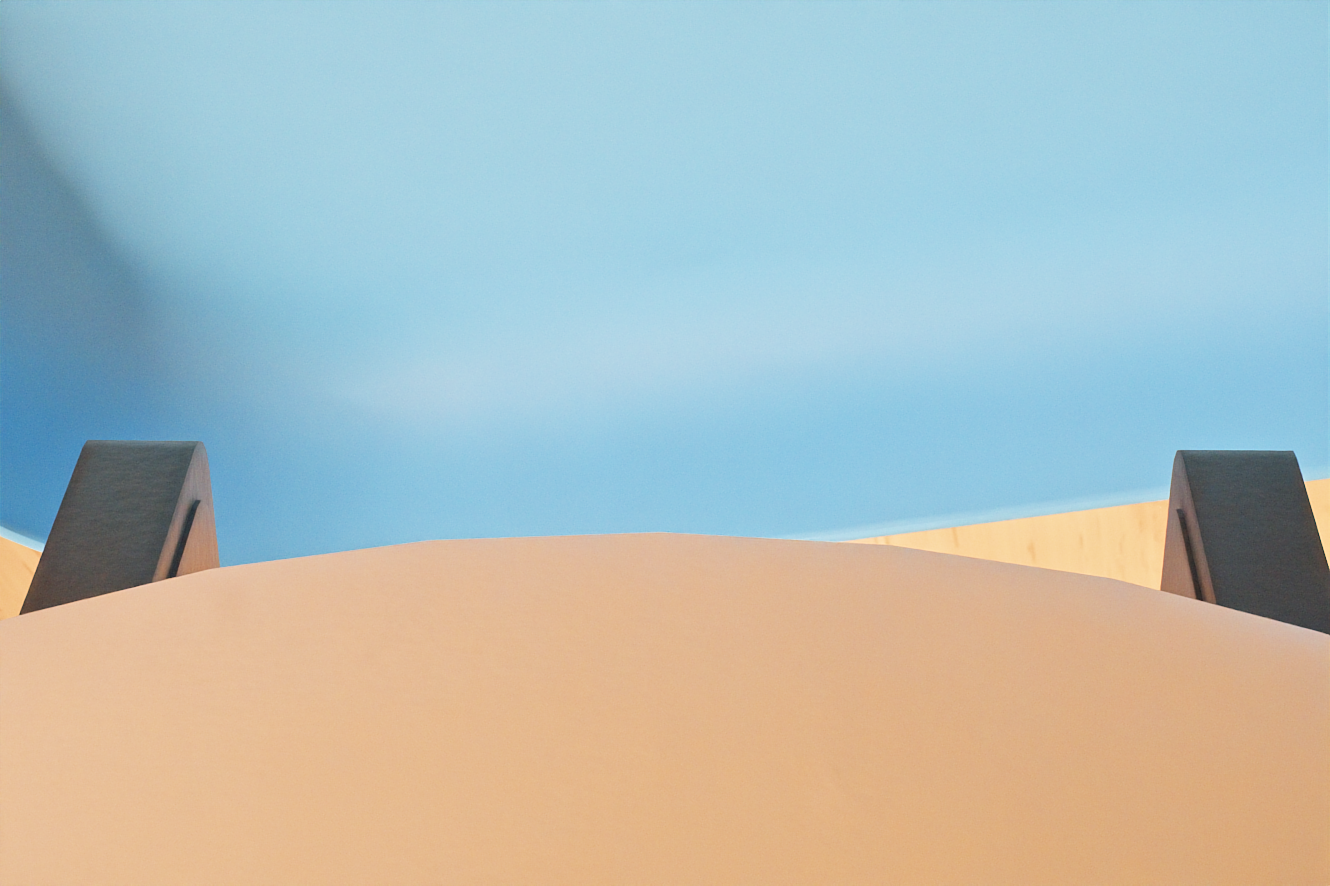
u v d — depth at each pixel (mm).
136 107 243
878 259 267
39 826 59
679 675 61
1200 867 57
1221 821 59
